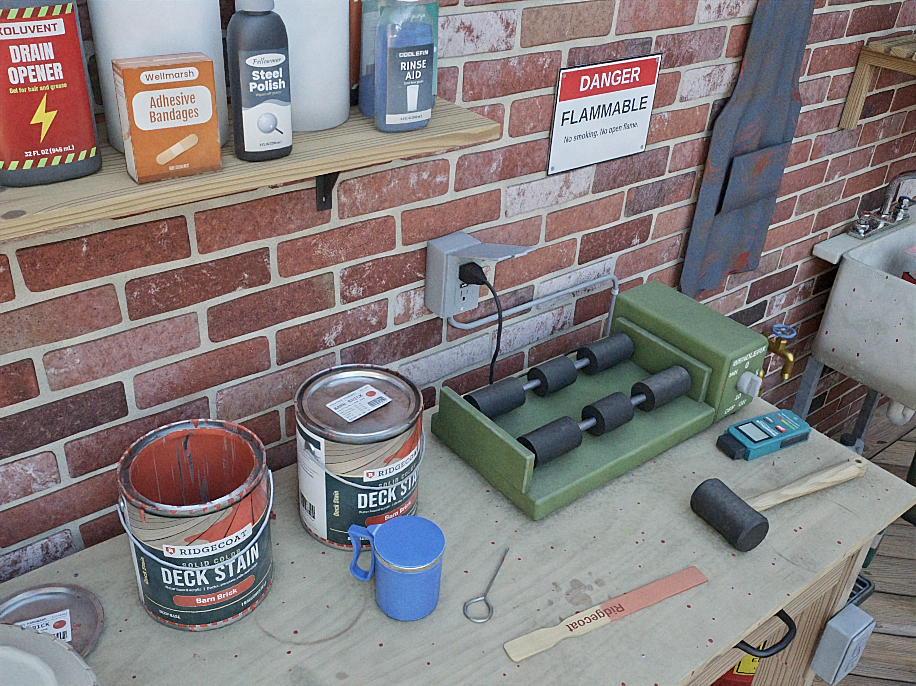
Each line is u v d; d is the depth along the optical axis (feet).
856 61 6.350
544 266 5.171
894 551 8.128
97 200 2.577
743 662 6.023
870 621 4.761
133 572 3.655
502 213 4.757
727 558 3.920
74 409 3.652
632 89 4.915
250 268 3.883
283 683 3.238
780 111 5.779
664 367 4.791
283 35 2.761
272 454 4.476
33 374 3.465
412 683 3.270
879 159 7.299
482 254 4.185
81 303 3.460
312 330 4.266
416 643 3.427
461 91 4.195
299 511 4.005
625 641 3.492
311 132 3.211
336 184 3.983
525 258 5.030
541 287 5.236
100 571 3.650
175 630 3.415
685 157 5.557
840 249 7.141
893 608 7.526
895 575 7.864
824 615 4.843
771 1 5.211
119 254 3.462
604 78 4.730
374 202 4.153
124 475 3.270
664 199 5.625
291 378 4.322
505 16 4.138
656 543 3.976
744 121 5.594
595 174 5.091
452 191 4.452
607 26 4.595
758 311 7.175
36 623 3.388
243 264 3.851
